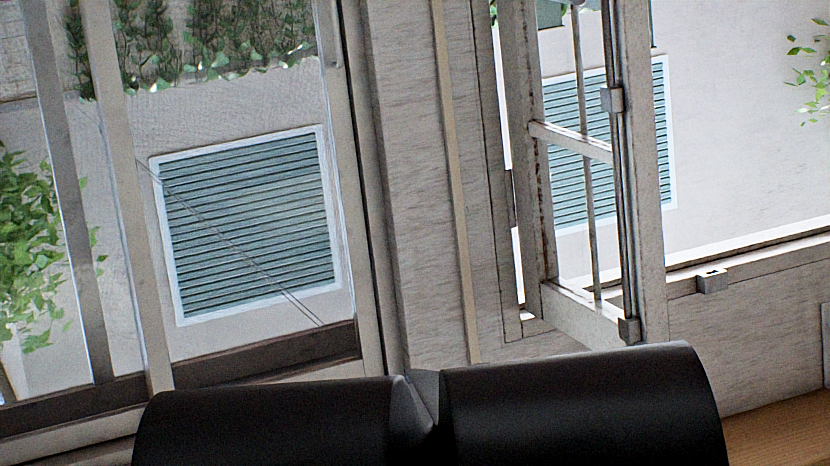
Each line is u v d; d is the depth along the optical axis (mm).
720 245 2758
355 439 110
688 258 2710
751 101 12707
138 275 2320
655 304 2155
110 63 2228
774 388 2784
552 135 2312
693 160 12625
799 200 13139
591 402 110
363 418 111
